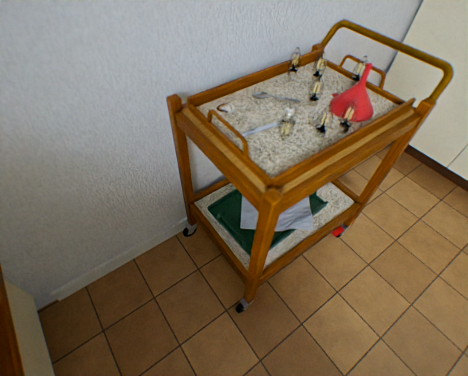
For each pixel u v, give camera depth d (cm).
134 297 106.7
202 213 102.4
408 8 119.7
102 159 76.8
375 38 81.8
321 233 98.2
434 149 141.8
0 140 58.5
